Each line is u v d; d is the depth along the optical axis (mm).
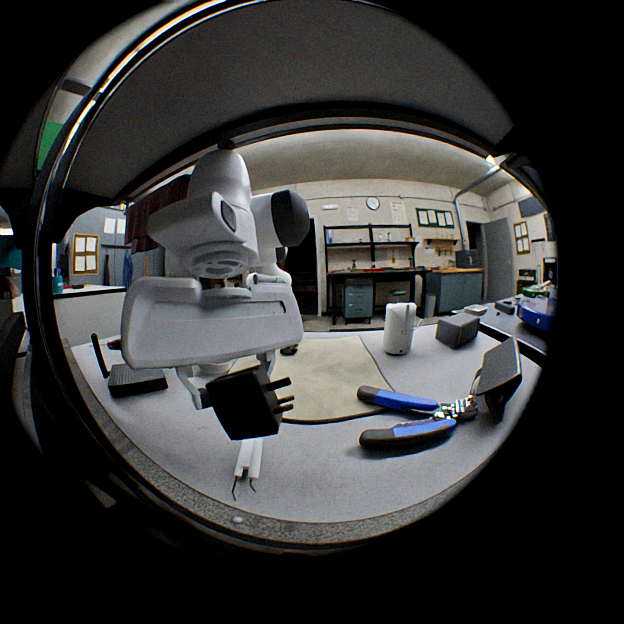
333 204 3269
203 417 181
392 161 2145
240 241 151
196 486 63
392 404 151
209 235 130
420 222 2621
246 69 120
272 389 137
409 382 194
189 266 182
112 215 2418
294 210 241
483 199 1666
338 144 2031
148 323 109
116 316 816
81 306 574
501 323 154
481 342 168
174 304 130
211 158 181
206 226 118
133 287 104
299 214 246
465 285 1809
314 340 464
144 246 416
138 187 367
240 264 175
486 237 1753
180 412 182
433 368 198
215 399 125
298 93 171
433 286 2332
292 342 193
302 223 253
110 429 78
